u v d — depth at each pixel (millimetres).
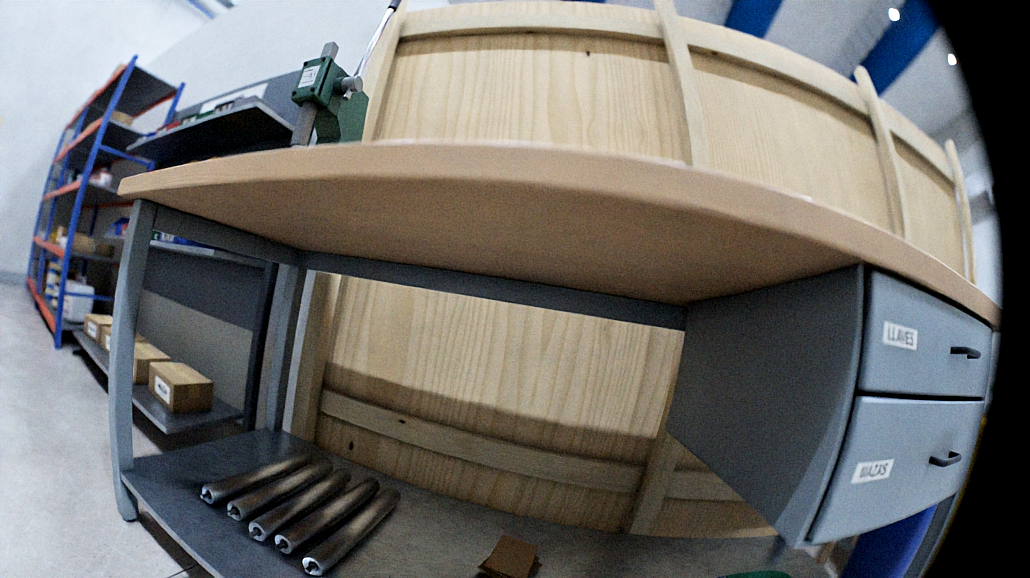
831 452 122
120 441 581
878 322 102
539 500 959
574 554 612
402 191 348
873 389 96
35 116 2081
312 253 1138
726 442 342
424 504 836
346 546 558
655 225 266
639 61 974
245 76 1811
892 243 90
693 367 539
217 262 1413
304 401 1213
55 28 1834
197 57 2216
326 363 1330
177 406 1034
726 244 244
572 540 675
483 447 1018
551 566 573
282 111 1385
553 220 335
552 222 343
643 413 875
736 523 633
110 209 2476
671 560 512
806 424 177
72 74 2338
